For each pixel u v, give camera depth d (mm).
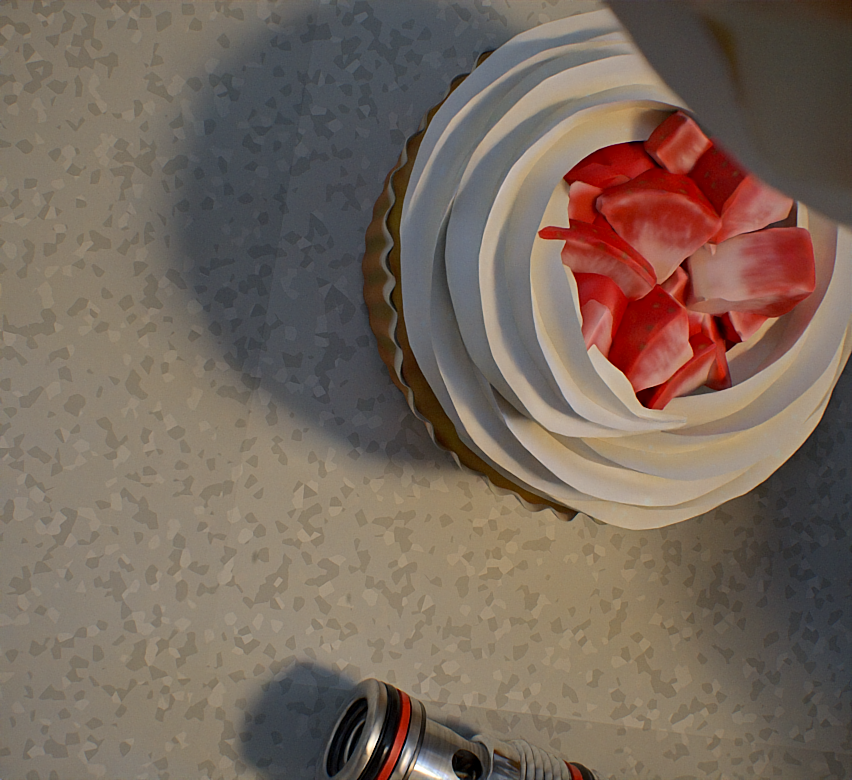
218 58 278
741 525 305
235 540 281
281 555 284
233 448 281
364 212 285
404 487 289
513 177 242
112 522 276
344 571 286
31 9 270
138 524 277
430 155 252
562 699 297
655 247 248
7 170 270
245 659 282
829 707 311
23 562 273
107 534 276
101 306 275
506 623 294
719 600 305
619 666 300
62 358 273
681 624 303
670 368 250
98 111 273
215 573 281
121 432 276
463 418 250
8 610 272
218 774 282
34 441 272
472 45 289
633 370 246
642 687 301
